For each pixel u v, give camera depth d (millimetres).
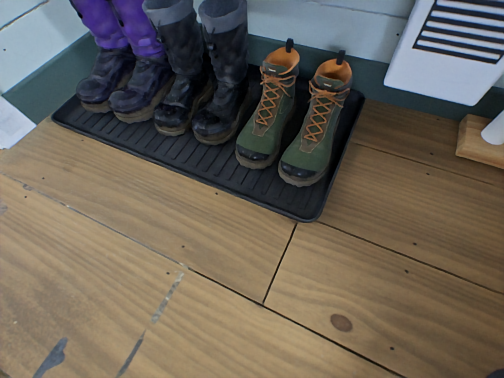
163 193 536
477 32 360
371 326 396
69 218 519
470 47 380
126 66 656
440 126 591
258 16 611
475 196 497
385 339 387
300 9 557
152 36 565
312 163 482
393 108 626
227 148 581
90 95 603
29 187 562
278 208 498
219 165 556
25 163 596
